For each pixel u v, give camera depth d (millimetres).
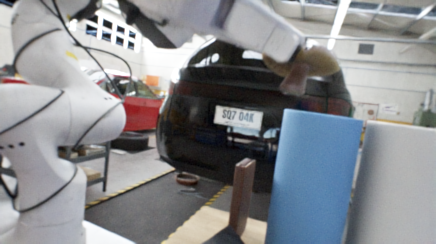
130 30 13125
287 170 417
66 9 582
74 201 490
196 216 570
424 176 362
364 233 409
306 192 395
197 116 2077
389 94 10303
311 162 391
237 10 168
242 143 1946
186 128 2116
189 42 13042
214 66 2104
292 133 414
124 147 4494
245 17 165
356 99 10699
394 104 10252
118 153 4223
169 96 2286
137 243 1905
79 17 623
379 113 10448
